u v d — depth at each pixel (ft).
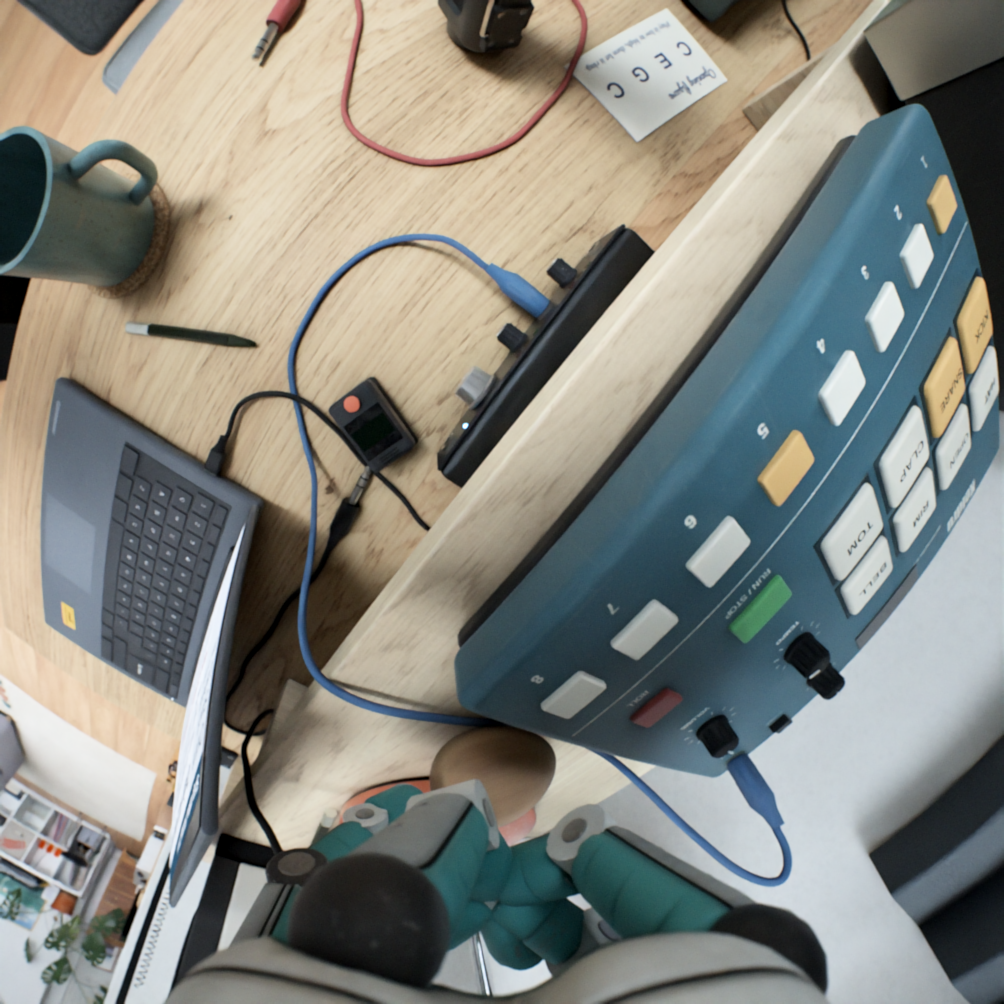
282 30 0.367
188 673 1.016
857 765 0.480
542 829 0.808
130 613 0.899
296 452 0.809
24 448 0.685
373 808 0.352
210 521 0.805
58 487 0.709
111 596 0.866
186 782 0.480
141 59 0.327
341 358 0.732
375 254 0.646
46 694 4.358
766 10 0.325
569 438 0.371
